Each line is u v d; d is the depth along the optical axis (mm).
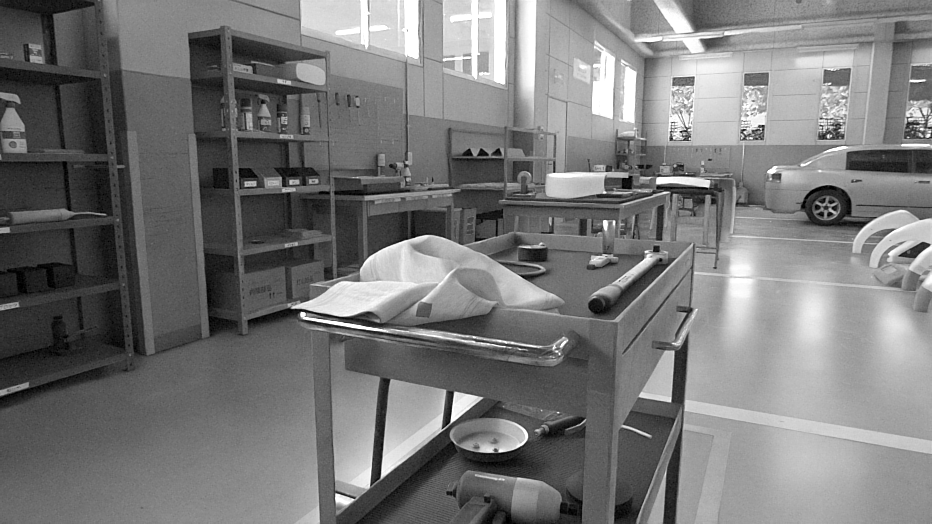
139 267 3148
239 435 2293
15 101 2536
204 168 3818
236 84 3745
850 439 2261
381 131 5446
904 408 2551
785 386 2810
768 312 4211
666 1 10137
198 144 3764
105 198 3194
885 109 13309
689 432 2329
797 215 12156
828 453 2156
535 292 804
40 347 3015
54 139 2999
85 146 3140
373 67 5323
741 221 10841
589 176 3610
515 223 6903
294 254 4612
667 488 1358
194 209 3425
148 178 3159
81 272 3173
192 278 3454
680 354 1302
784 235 8746
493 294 742
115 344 3343
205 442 2233
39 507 1799
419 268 806
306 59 4180
